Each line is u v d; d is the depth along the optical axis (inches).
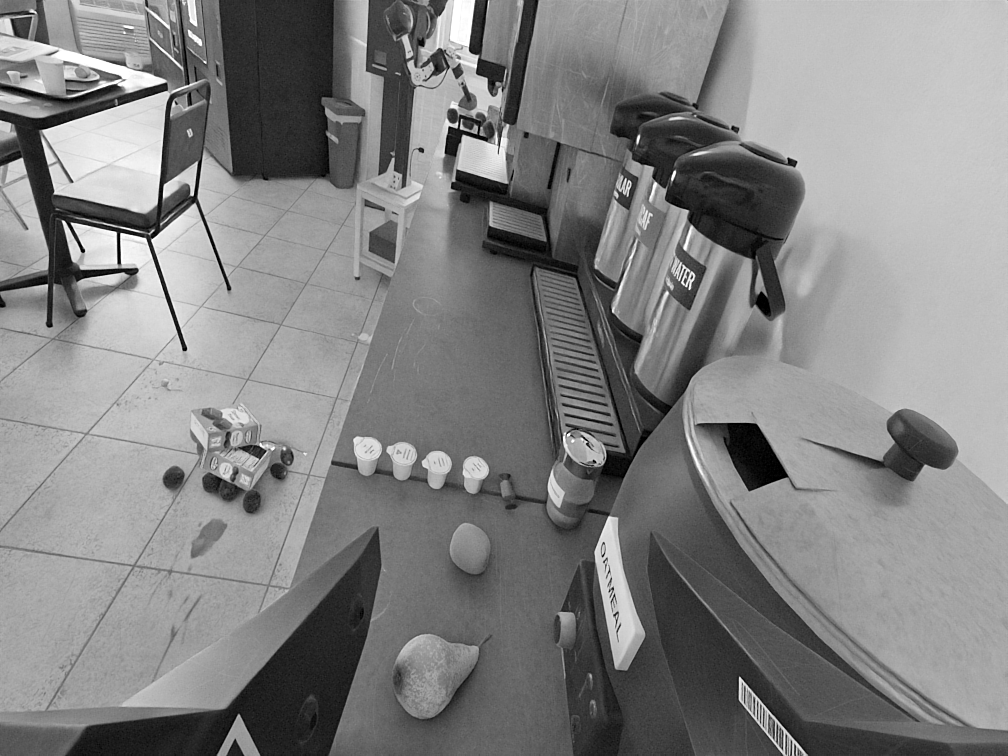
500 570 22.46
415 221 49.38
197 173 82.28
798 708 2.64
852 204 26.04
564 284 44.24
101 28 165.47
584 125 42.65
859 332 24.54
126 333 79.92
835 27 29.03
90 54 166.16
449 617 20.15
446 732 17.03
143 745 2.09
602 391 33.03
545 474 27.87
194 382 76.22
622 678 13.98
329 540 21.19
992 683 9.01
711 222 24.21
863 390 23.86
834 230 27.06
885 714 2.60
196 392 74.85
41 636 46.93
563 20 38.77
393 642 18.79
